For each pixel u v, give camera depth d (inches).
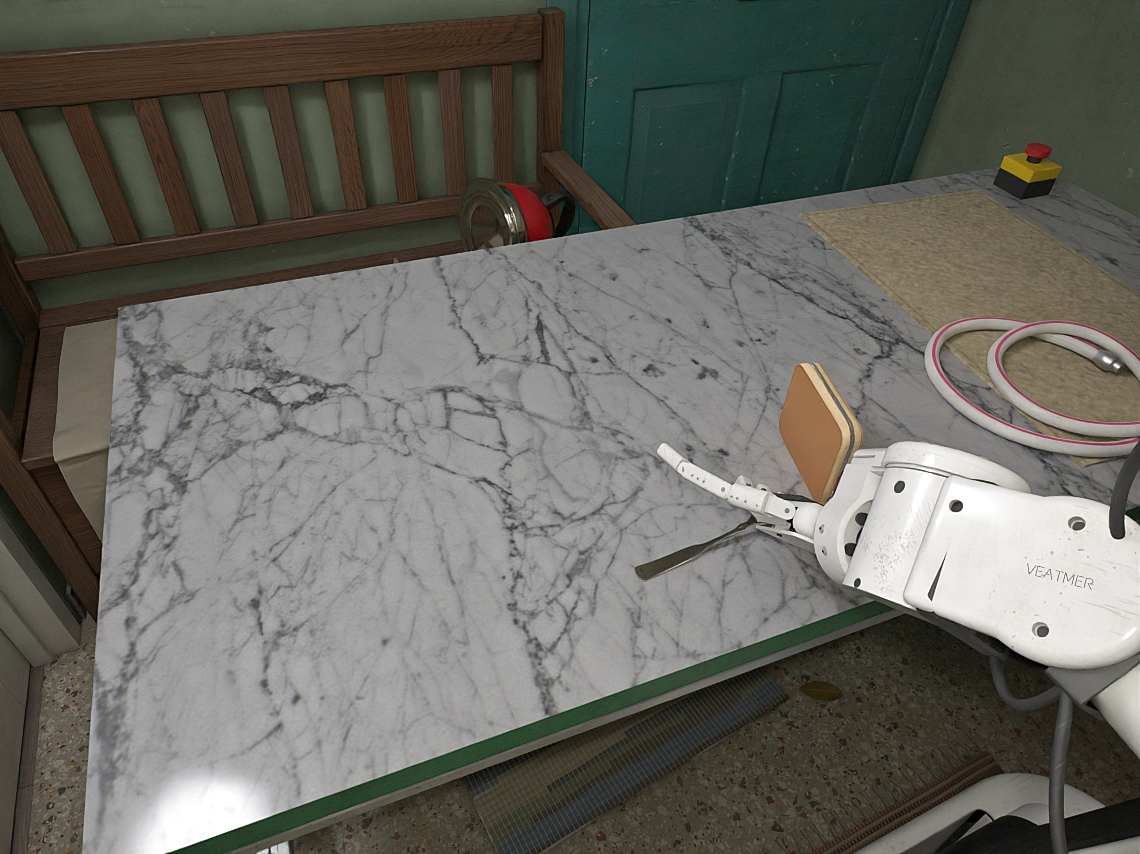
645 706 27.43
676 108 70.99
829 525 19.99
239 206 59.42
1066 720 13.75
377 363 37.11
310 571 27.94
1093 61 66.54
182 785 22.21
